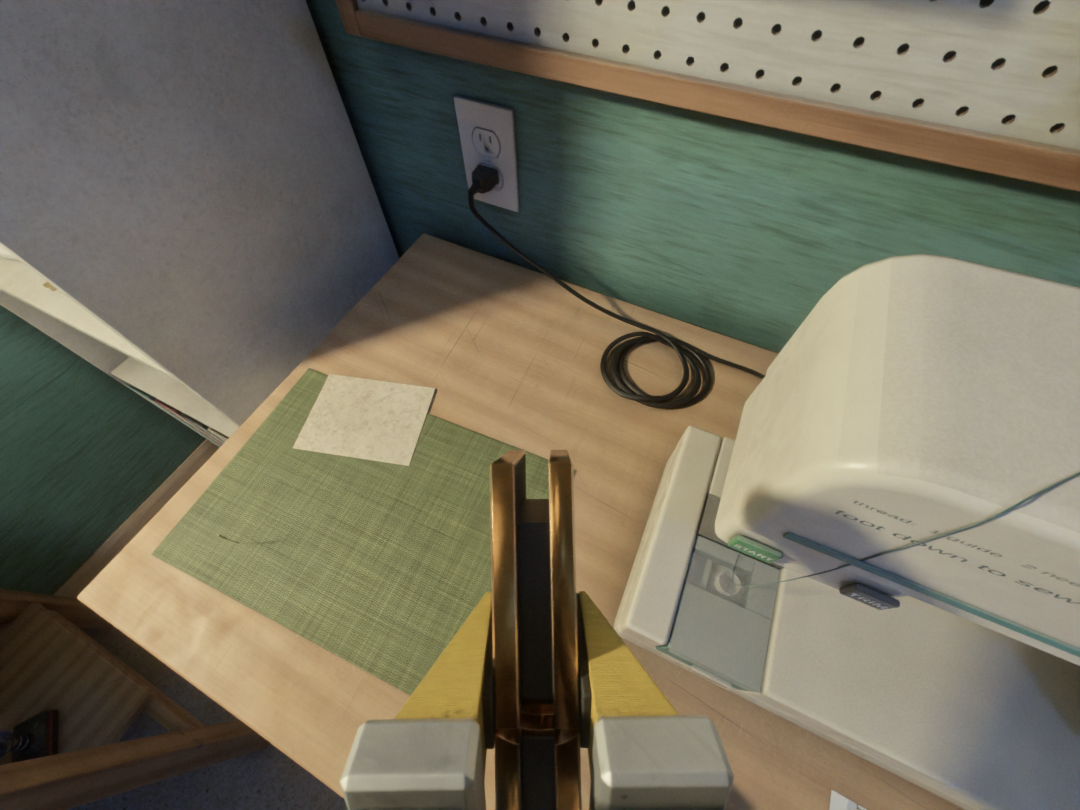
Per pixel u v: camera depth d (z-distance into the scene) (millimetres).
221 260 458
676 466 352
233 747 823
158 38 349
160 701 816
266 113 443
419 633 367
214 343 485
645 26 321
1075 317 146
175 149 386
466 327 540
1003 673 277
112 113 342
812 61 296
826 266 424
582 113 415
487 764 324
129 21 331
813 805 310
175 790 900
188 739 729
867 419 137
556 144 451
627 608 312
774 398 206
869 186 357
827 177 366
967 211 342
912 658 281
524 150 473
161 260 409
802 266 434
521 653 107
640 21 320
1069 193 309
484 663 104
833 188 370
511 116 444
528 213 538
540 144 459
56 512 955
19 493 884
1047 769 253
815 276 436
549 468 104
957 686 274
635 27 324
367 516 419
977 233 350
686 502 336
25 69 296
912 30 265
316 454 453
